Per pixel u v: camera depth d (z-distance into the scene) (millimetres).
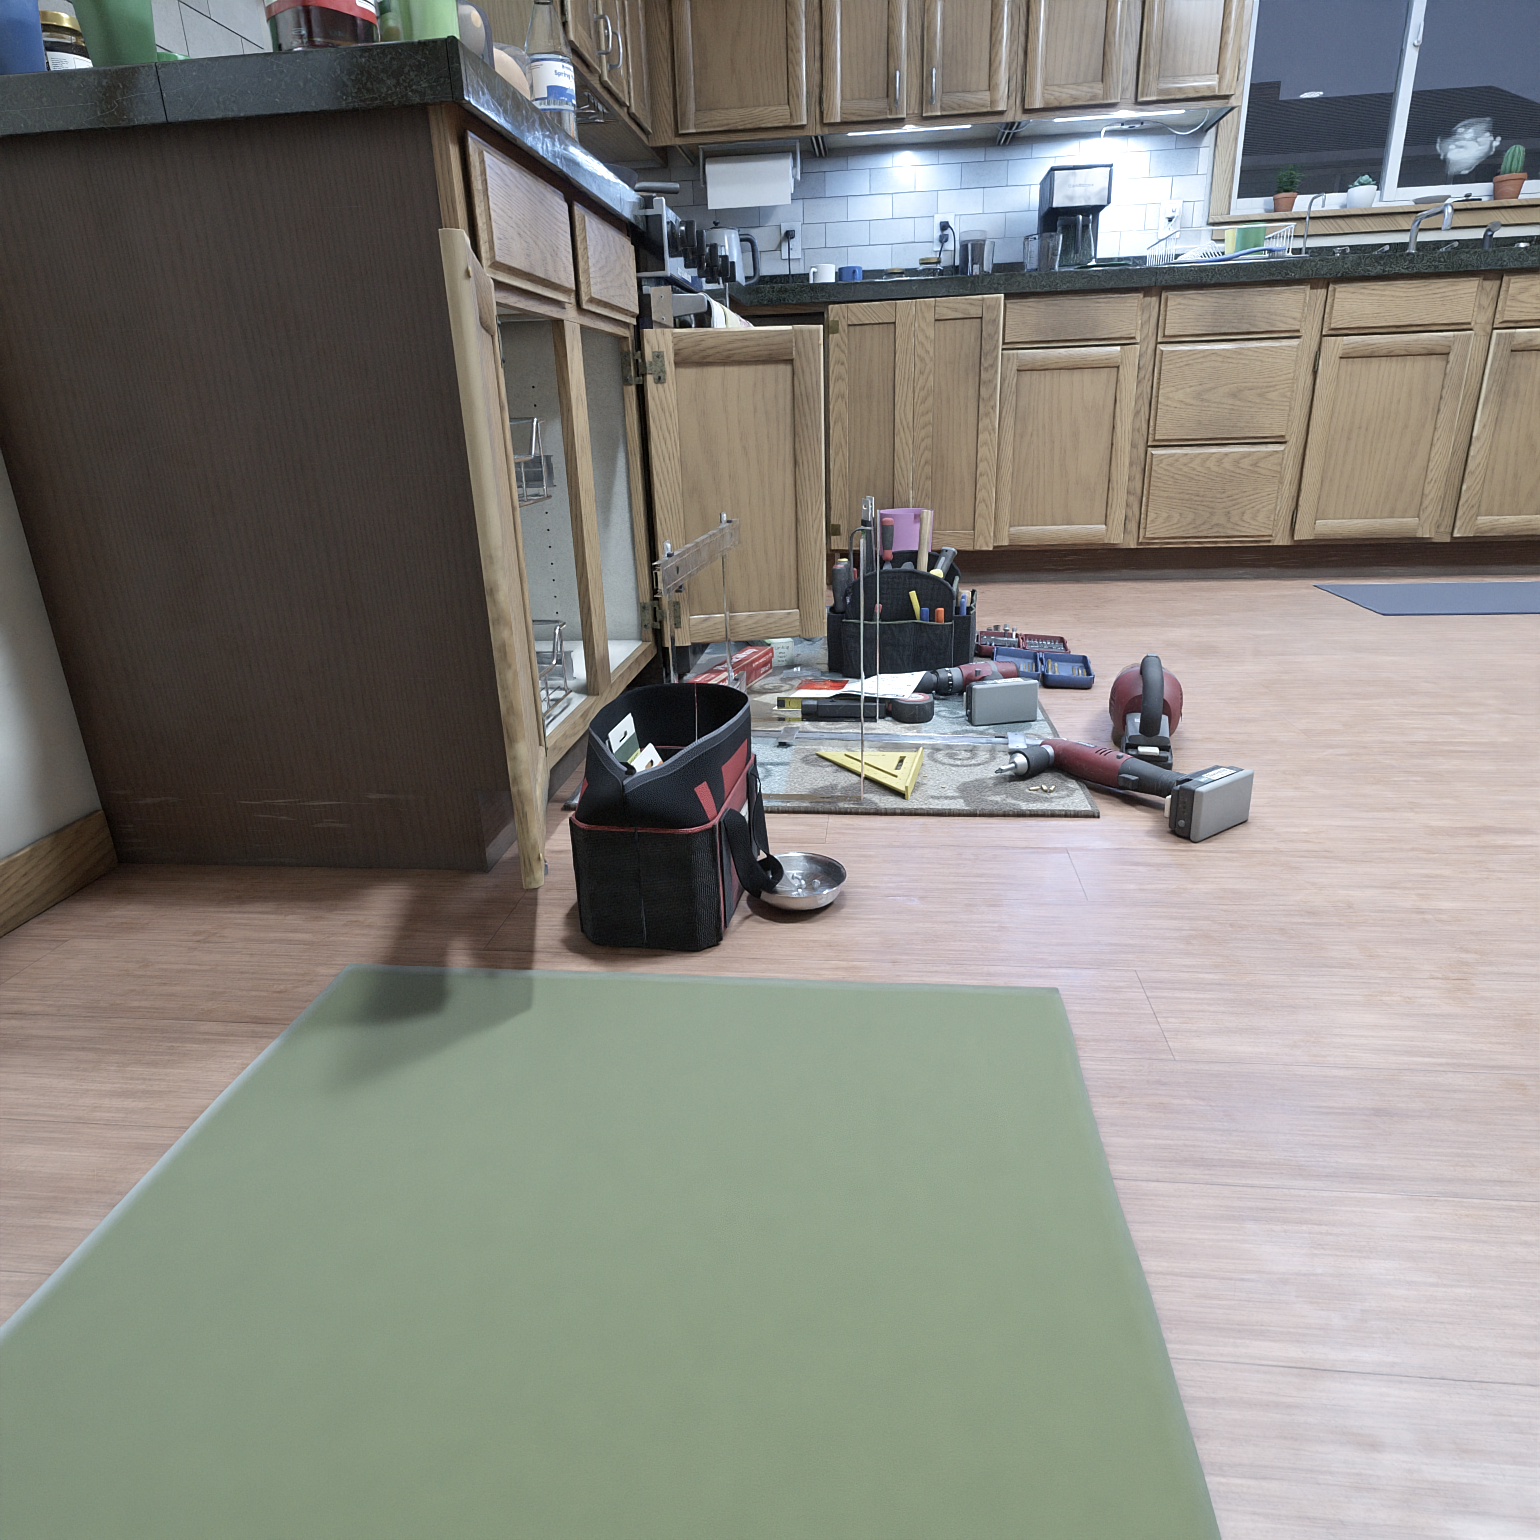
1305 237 3195
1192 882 1209
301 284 1083
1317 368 2871
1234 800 1339
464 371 800
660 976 1039
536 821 951
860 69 3006
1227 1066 876
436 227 1048
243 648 1239
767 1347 624
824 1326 637
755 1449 563
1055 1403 582
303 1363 624
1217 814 1322
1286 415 2915
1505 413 2855
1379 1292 652
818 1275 674
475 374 804
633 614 1924
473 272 825
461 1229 723
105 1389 612
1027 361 2944
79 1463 569
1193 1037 917
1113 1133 801
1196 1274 670
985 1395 589
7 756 1198
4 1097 894
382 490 1151
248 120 1033
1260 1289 657
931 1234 704
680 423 1805
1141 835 1343
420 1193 758
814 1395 592
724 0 2985
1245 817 1367
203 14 1531
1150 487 3024
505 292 1167
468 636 1200
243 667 1248
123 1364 628
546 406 1809
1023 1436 565
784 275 3501
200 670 1257
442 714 1239
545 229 1242
